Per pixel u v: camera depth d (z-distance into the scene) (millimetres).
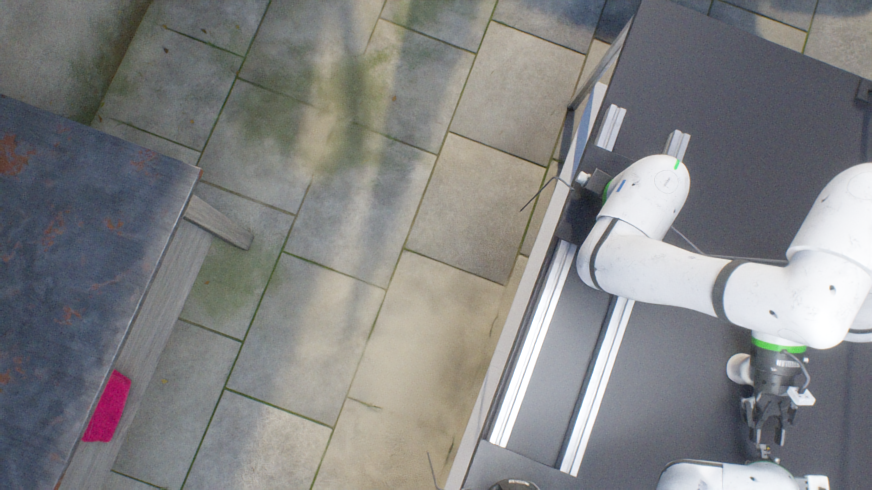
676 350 1459
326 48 2296
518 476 1345
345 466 2070
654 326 1464
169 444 2044
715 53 1586
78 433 1305
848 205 870
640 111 1548
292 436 2074
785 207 1533
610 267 1153
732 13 2430
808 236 886
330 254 2178
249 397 2088
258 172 2206
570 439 1371
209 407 2071
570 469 1365
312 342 2126
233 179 2196
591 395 1389
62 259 1358
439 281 2188
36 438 1298
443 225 2221
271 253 2164
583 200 1453
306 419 2089
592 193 1392
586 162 1468
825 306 835
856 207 863
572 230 1440
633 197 1209
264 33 2289
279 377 2101
